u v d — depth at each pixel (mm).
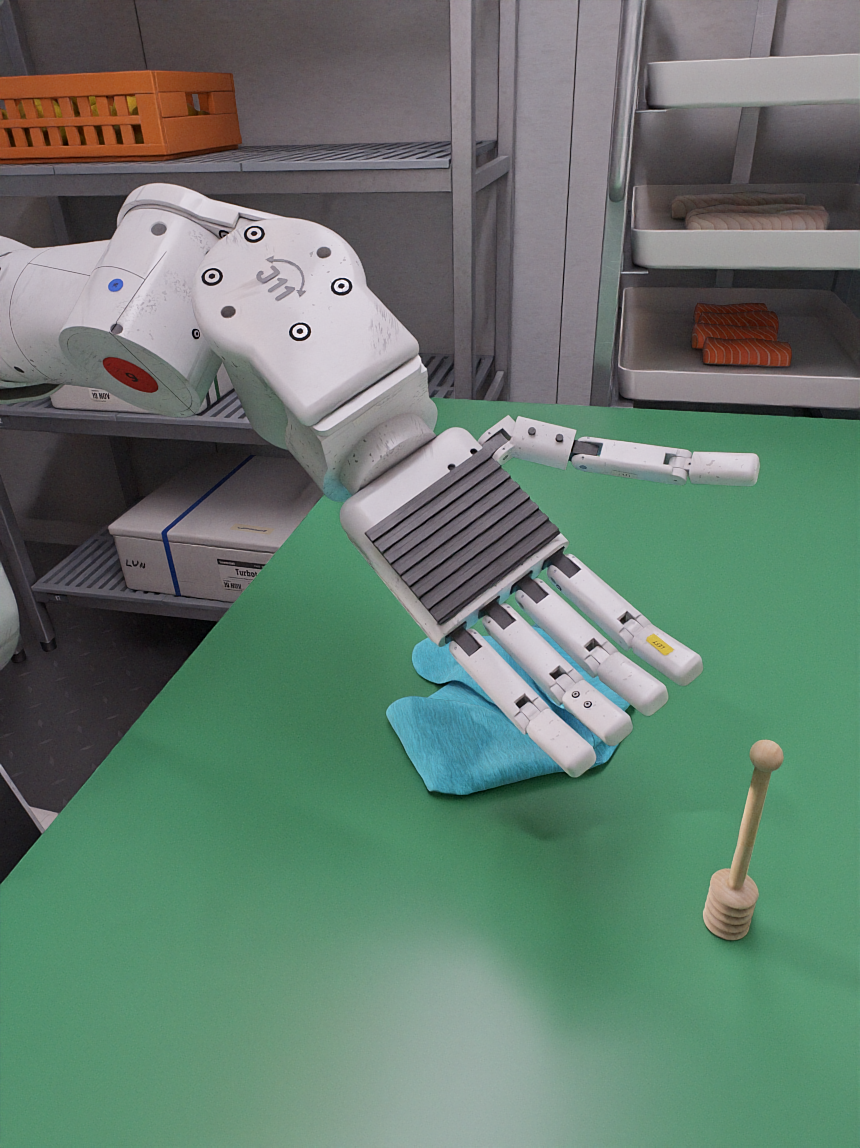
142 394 435
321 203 1618
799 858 393
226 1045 324
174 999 342
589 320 1621
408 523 370
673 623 568
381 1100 305
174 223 403
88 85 1202
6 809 505
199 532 1560
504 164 1404
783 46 1323
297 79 1509
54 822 428
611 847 403
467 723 473
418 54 1445
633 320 1423
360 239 1638
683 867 391
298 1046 323
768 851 398
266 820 425
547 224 1545
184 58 1534
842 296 1412
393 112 1503
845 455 811
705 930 362
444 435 389
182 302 397
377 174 1121
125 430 1440
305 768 457
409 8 1411
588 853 400
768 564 633
